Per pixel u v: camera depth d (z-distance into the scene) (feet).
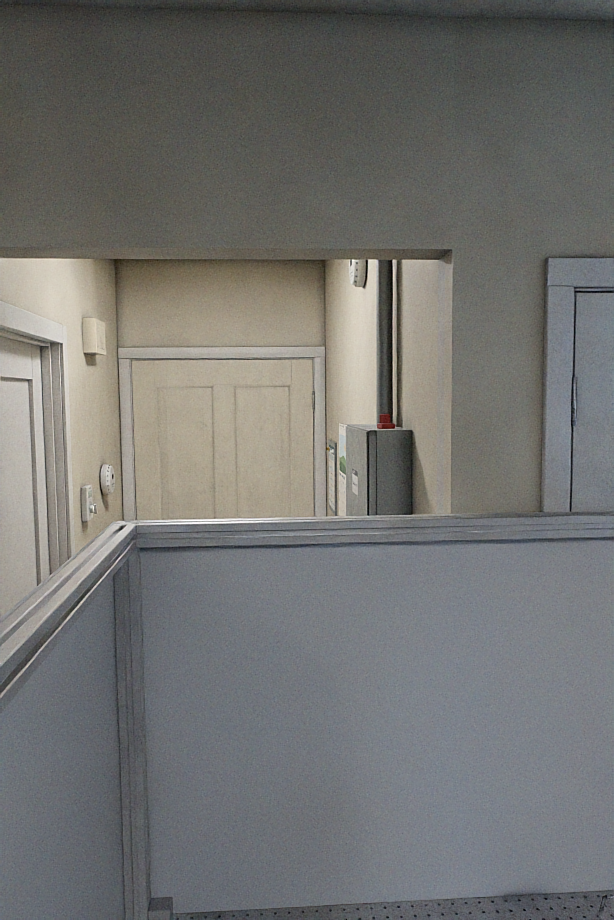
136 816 4.077
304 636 4.180
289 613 4.163
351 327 8.438
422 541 4.045
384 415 5.546
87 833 3.283
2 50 3.941
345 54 4.073
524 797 4.351
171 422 11.338
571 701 4.317
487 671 4.268
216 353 11.233
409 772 4.292
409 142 4.140
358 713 4.241
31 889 2.485
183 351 11.192
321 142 4.105
